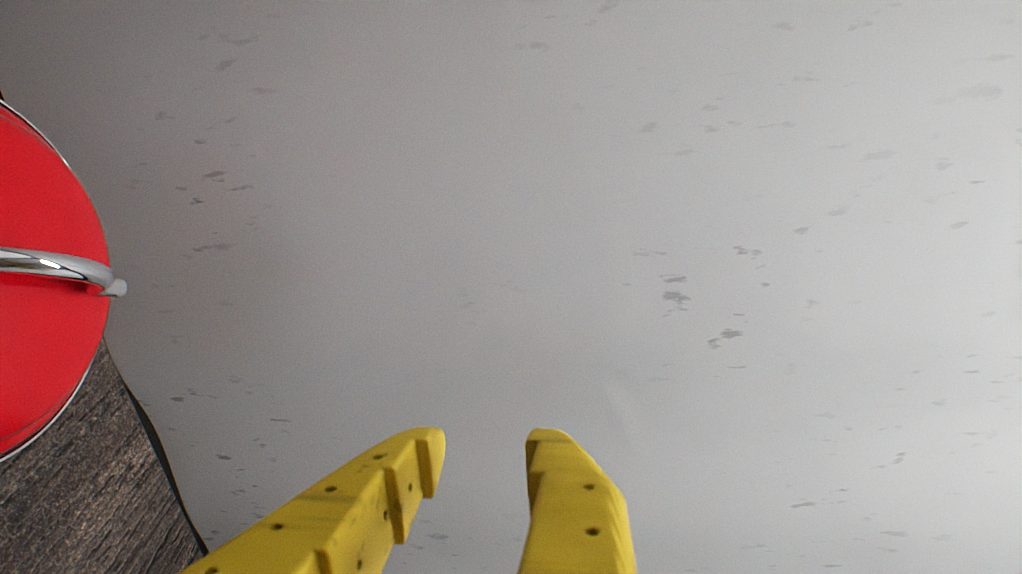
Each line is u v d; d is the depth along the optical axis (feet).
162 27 0.997
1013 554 1.201
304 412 1.315
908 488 1.170
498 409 1.237
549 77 0.943
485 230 1.078
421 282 1.133
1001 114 0.876
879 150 0.924
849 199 0.964
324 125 1.027
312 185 1.082
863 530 1.223
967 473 1.140
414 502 0.359
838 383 1.097
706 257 1.035
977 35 0.836
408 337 1.172
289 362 1.238
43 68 1.057
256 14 0.967
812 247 1.002
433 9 0.926
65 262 0.555
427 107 0.990
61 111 1.086
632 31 0.899
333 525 0.285
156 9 0.987
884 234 0.977
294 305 1.190
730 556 1.310
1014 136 0.887
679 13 0.880
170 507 1.443
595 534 0.276
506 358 1.161
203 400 1.335
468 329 1.146
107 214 1.172
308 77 0.997
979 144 0.899
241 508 1.459
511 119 0.979
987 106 0.874
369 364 1.212
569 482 0.308
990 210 0.939
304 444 1.359
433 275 1.125
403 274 1.134
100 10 1.002
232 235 1.156
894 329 1.027
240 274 1.189
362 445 1.335
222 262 1.186
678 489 1.251
